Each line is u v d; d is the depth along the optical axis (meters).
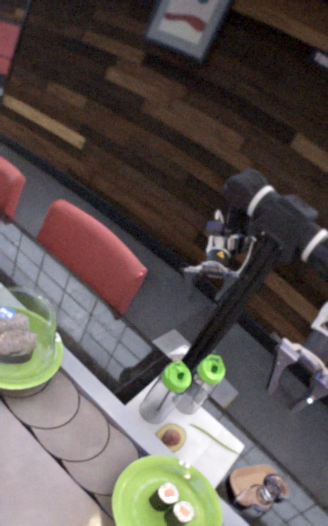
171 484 0.492
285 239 0.981
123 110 2.453
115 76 2.345
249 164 2.135
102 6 2.076
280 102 1.830
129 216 2.870
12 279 1.166
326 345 0.694
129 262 1.231
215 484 0.969
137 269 1.215
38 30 2.469
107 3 2.043
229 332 2.604
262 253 1.070
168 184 2.542
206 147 2.247
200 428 1.054
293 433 2.243
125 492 0.493
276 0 1.480
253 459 1.058
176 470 0.537
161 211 2.681
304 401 0.724
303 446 2.208
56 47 2.475
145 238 2.854
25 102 2.926
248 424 2.163
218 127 2.131
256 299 2.535
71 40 2.369
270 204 0.979
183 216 2.596
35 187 2.951
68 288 1.221
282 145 1.950
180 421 1.053
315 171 1.907
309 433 2.292
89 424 0.565
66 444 0.534
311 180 1.948
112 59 2.282
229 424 1.106
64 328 1.116
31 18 2.442
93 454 0.539
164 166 2.493
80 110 2.661
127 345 1.157
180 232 2.667
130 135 2.524
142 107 2.359
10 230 1.309
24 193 2.846
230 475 1.001
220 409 1.128
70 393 0.586
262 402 2.308
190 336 2.440
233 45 1.785
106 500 0.504
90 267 1.334
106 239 1.272
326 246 0.935
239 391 2.296
